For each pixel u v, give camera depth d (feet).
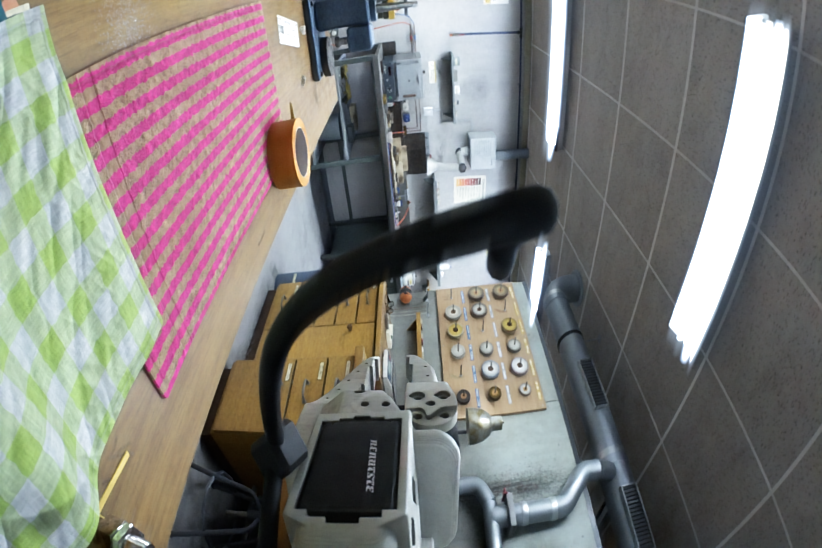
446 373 8.160
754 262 3.524
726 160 3.616
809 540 2.119
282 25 2.372
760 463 3.249
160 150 1.107
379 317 7.507
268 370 0.215
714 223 4.045
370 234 14.713
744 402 3.689
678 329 5.042
